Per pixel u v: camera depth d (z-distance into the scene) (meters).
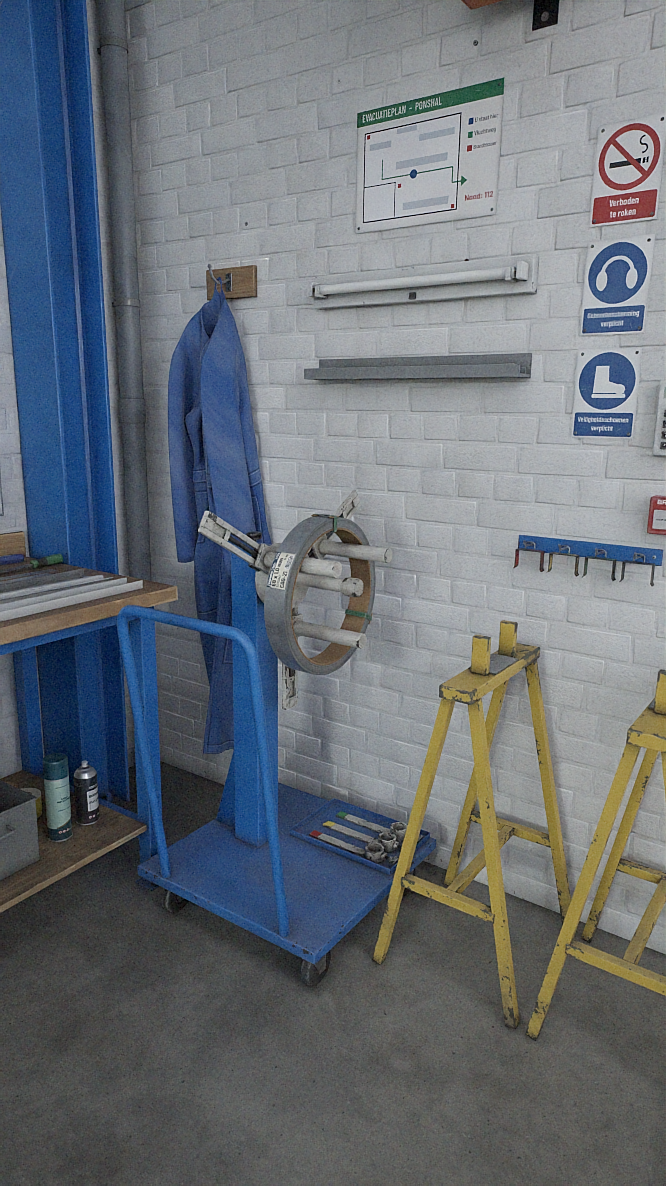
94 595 1.944
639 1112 1.583
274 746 2.187
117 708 2.689
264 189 2.319
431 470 2.171
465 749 2.267
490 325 2.002
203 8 2.330
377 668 2.395
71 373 2.435
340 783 2.564
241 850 2.184
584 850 2.111
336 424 2.320
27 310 2.303
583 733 2.051
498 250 1.953
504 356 1.986
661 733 1.488
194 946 2.033
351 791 2.547
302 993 1.877
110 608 1.932
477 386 2.051
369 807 2.512
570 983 1.926
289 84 2.209
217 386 2.373
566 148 1.825
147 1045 1.722
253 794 2.167
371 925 2.124
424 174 2.023
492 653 1.947
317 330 2.301
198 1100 1.590
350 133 2.127
